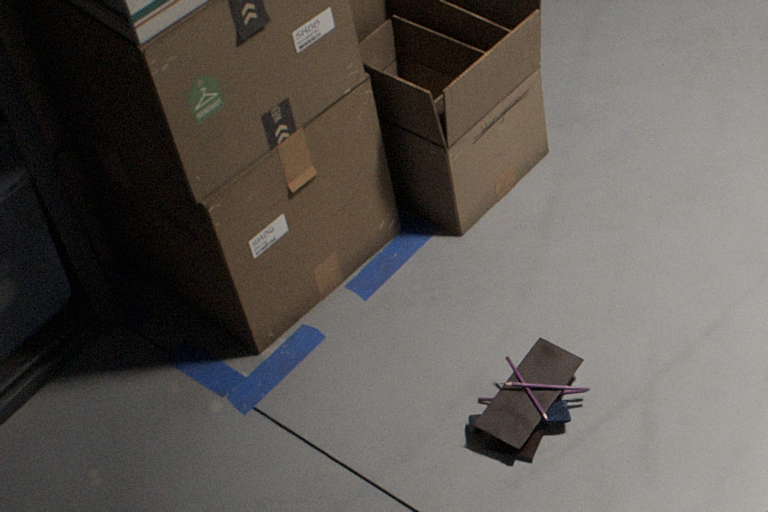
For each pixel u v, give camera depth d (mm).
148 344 2130
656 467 1990
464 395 2065
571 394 2064
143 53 1645
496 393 2067
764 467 1988
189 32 1684
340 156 2035
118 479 1988
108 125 1873
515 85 2165
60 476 1992
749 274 2191
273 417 2047
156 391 2078
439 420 2040
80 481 1987
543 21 2549
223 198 1878
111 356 2118
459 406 2054
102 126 1890
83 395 2076
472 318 2148
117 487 1981
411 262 2215
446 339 2125
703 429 2026
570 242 2234
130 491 1977
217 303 2073
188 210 1902
